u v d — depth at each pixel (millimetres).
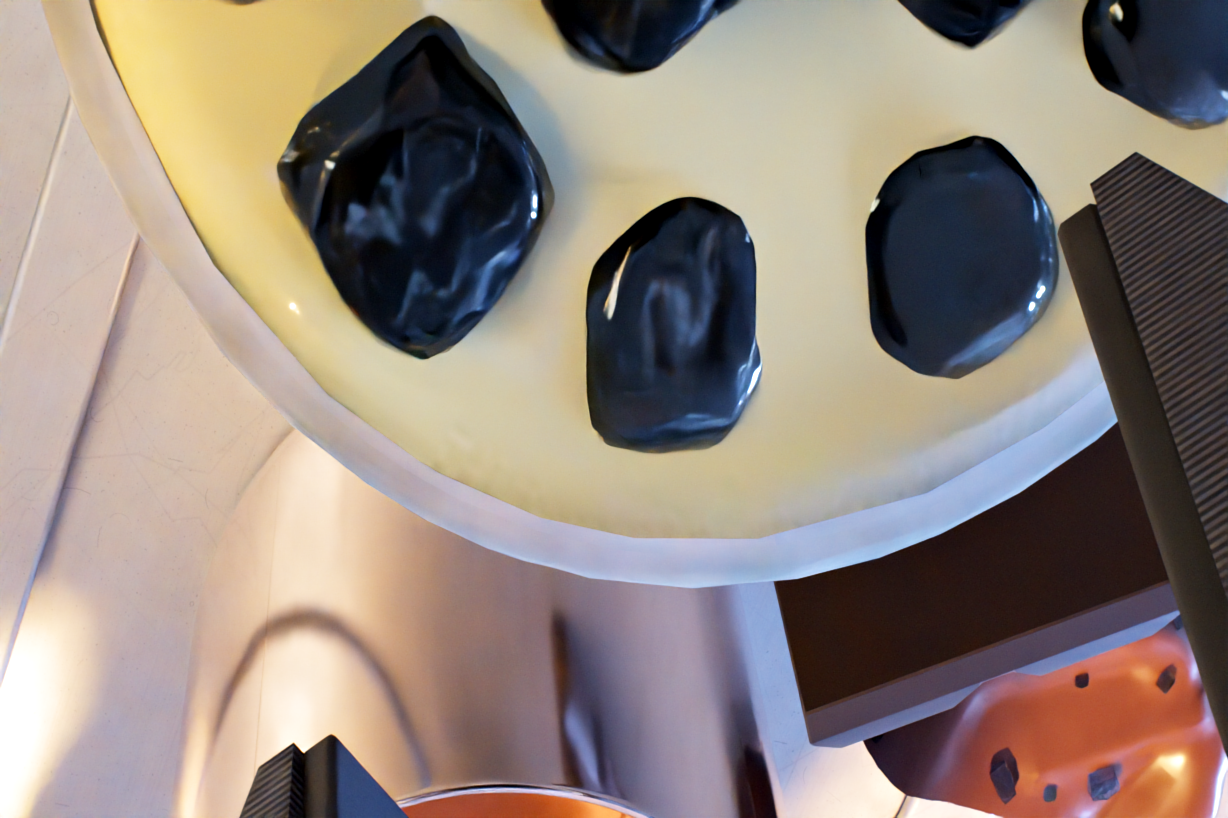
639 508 138
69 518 304
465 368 132
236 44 121
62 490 302
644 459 137
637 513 138
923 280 135
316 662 250
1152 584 179
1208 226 85
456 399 133
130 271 291
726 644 275
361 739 235
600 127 128
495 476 135
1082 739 306
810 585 193
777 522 140
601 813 329
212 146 123
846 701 180
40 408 294
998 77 131
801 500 140
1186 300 83
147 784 321
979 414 140
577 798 227
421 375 132
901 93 130
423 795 225
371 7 122
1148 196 88
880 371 138
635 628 256
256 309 127
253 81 123
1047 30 130
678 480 138
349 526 268
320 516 274
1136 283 85
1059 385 140
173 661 314
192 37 121
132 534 306
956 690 181
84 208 283
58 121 282
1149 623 180
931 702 181
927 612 185
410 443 133
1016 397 140
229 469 303
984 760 306
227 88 122
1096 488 191
